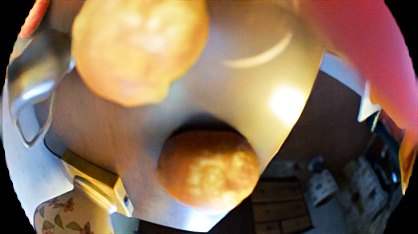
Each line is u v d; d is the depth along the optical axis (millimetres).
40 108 132
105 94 70
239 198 117
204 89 125
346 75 365
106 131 150
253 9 88
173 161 117
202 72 117
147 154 166
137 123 143
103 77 58
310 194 1707
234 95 127
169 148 128
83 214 114
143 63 65
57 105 130
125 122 143
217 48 107
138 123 143
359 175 1572
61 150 188
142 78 69
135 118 140
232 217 1137
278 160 1563
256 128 145
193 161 112
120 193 197
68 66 90
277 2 82
